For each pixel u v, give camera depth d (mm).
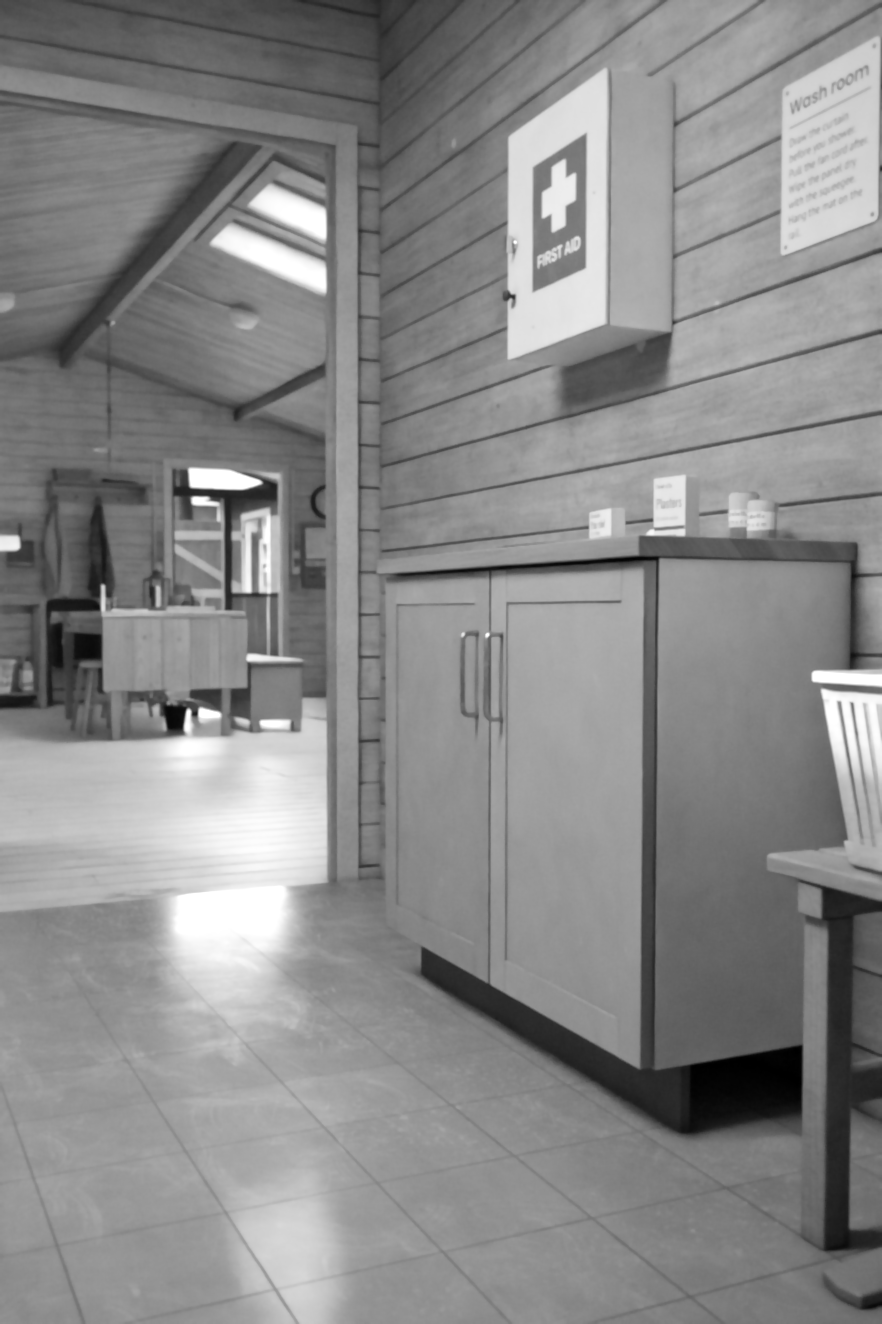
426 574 2476
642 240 2286
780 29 2045
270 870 3745
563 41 2649
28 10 3151
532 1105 1939
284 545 11435
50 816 4730
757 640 1850
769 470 2085
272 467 11365
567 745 1965
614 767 1847
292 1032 2277
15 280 7618
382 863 3600
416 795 2482
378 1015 2374
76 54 3201
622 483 2475
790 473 2040
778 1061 2086
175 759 6593
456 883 2327
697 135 2245
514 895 2127
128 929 3019
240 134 3381
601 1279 1432
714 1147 1787
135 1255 1484
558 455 2692
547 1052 2174
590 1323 1343
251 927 3040
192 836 4309
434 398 3244
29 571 10556
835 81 1932
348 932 2993
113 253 7567
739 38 2138
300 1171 1709
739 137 2142
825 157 1954
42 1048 2191
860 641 1905
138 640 7487
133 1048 2192
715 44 2196
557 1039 2148
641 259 2287
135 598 10919
